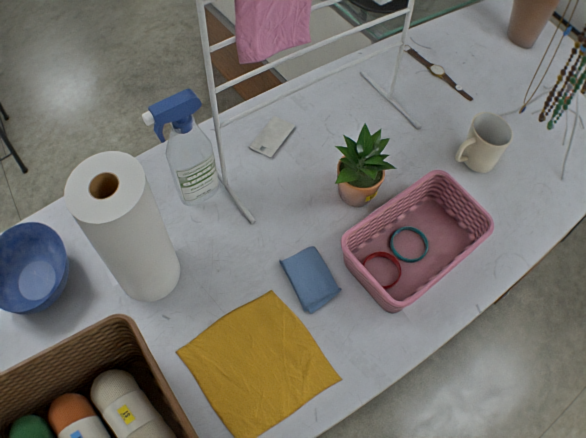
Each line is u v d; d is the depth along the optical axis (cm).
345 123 105.3
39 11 280.6
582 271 184.2
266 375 78.9
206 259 89.8
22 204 205.3
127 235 65.9
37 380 67.8
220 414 75.6
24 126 228.9
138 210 64.2
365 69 113.8
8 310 78.2
